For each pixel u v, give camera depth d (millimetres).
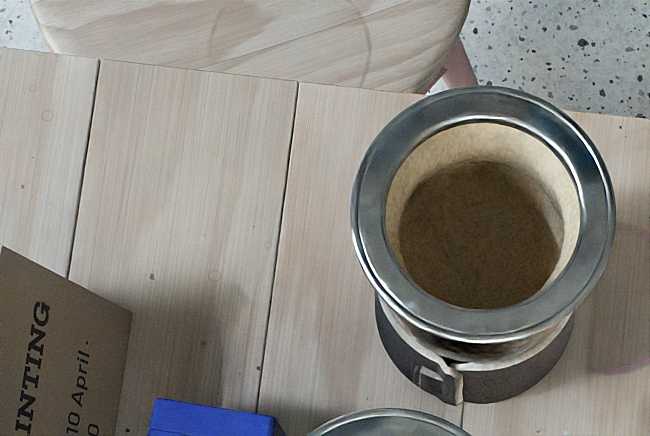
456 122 526
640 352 646
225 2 995
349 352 645
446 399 631
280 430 607
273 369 644
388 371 644
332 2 995
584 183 521
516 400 642
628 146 661
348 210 656
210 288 649
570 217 535
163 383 642
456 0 994
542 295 514
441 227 609
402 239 594
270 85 665
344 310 648
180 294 649
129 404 641
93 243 652
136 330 646
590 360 645
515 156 544
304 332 646
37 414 584
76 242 653
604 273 651
